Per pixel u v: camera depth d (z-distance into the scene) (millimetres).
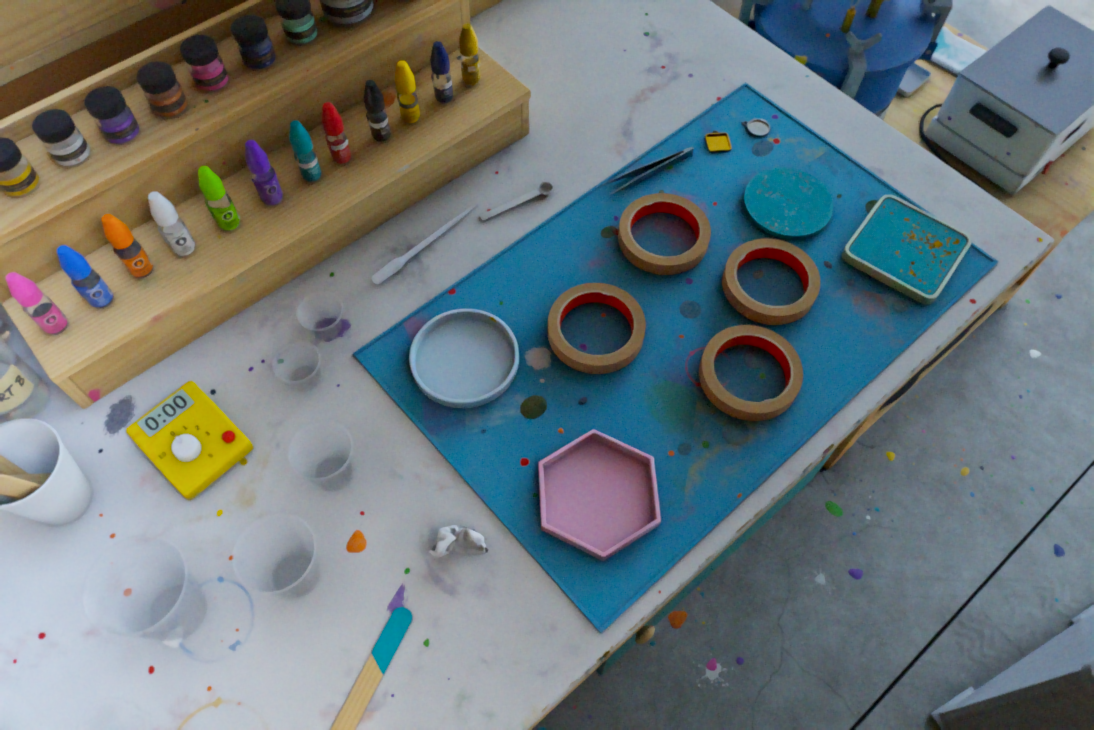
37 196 779
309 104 899
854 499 1718
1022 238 945
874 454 1768
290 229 856
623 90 1057
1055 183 1485
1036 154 1381
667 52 1092
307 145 841
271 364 858
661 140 1011
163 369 854
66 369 775
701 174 987
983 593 1625
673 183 979
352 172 895
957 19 2453
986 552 1665
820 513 1703
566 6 1136
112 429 821
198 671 710
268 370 855
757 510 784
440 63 894
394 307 893
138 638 723
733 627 1590
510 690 704
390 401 838
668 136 1015
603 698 1526
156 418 795
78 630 726
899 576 1640
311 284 907
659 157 999
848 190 976
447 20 950
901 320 887
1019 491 1729
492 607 738
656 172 986
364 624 730
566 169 991
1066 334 1918
